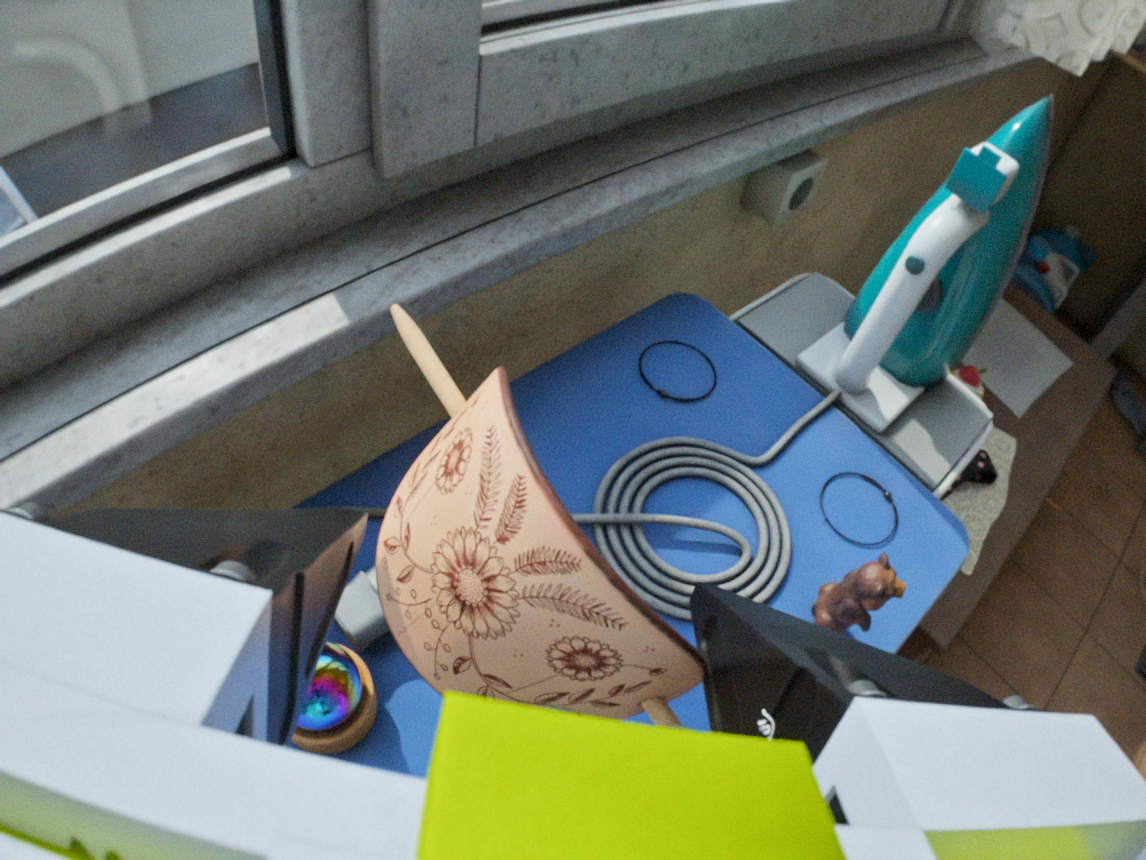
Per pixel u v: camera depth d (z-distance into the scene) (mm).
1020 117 453
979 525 1055
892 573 398
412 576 128
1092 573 1599
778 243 866
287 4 328
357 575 411
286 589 76
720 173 575
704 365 595
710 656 128
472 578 117
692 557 485
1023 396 1257
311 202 424
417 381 552
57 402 344
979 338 1340
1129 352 2140
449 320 527
